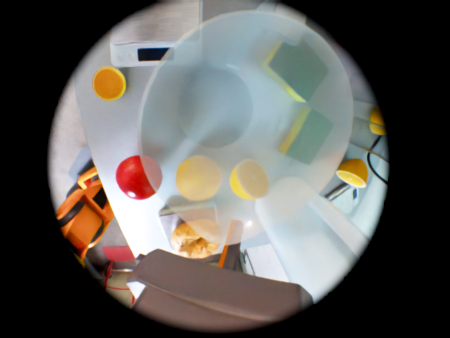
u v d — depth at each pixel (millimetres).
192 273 80
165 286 72
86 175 745
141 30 136
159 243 302
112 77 153
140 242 293
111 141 199
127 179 167
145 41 143
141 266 85
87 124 183
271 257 877
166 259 87
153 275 77
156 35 142
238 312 62
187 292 70
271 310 62
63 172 1013
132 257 1544
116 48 143
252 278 78
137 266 90
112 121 188
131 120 192
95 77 149
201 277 78
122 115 187
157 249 93
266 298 68
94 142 194
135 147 209
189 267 83
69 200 478
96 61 153
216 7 152
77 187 761
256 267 1136
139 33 137
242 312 62
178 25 141
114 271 1621
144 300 65
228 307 64
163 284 73
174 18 137
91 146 196
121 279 1545
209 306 65
